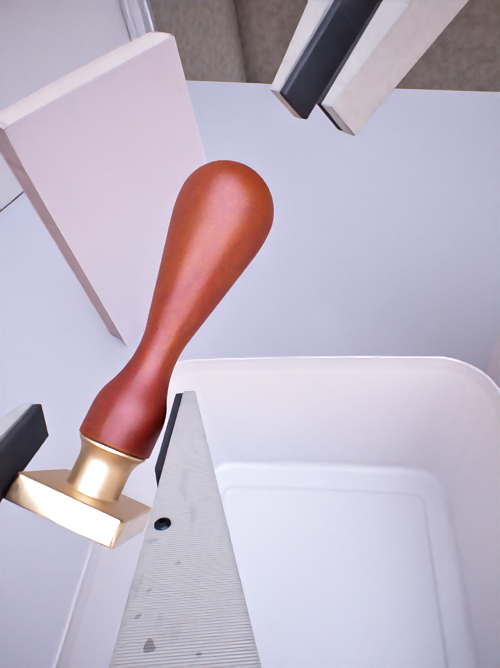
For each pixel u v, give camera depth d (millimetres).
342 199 480
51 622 272
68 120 279
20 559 297
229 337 387
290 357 232
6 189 571
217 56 1047
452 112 552
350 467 299
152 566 63
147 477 235
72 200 303
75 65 616
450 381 227
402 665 232
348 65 91
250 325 391
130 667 50
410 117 559
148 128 322
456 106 559
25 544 303
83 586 182
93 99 285
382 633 242
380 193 476
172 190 361
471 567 237
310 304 396
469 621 238
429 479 288
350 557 266
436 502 279
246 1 1047
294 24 1041
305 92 104
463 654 232
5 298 464
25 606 279
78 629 177
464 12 903
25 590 285
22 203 574
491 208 436
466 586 244
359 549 268
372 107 97
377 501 283
